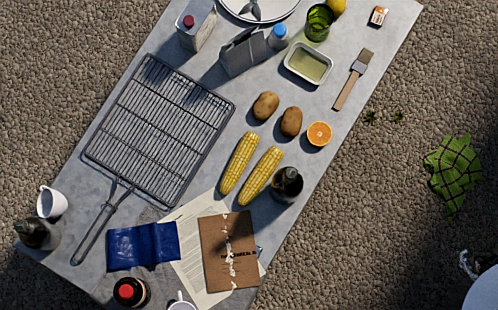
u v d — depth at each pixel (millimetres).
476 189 3474
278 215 2713
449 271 3424
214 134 2751
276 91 2773
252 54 2701
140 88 2773
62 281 3413
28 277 3415
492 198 3469
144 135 2750
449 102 3529
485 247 3439
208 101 2768
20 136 3501
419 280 3419
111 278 2680
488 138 3506
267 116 2727
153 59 2788
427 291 3412
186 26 2613
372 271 3423
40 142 3497
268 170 2689
